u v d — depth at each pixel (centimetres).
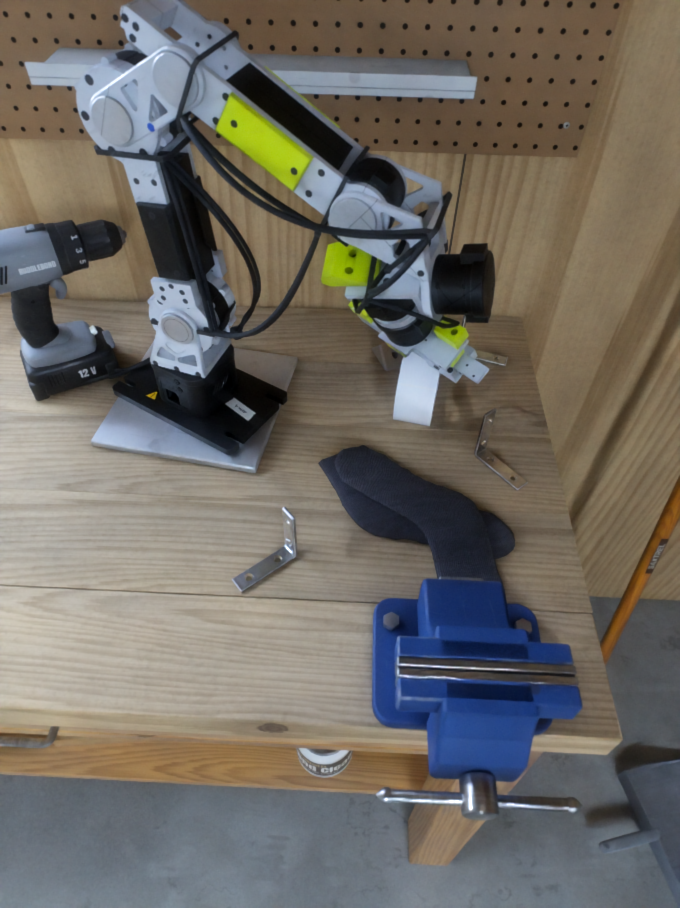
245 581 68.9
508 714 48.1
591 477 132.6
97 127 57.7
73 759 122.0
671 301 99.8
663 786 138.3
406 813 134.5
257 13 71.3
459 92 67.5
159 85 52.8
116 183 89.4
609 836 132.2
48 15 72.4
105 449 81.9
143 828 131.9
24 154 86.9
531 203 88.9
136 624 65.9
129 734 75.4
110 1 71.1
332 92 68.0
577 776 139.8
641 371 110.7
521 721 48.4
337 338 97.6
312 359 94.3
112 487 77.8
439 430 85.0
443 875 127.2
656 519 142.5
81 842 130.1
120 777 120.1
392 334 68.5
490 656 51.1
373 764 122.2
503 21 70.8
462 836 106.8
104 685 61.6
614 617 117.4
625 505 139.2
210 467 80.1
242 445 81.2
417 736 60.6
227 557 71.4
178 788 137.0
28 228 74.8
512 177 86.3
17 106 79.9
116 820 132.8
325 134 56.4
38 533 73.2
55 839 130.4
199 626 65.8
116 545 72.2
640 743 144.6
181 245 65.5
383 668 61.7
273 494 77.4
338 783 119.9
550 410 118.7
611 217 89.9
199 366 76.9
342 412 87.0
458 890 125.6
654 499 137.2
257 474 79.5
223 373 82.1
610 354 108.2
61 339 85.2
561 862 129.0
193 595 68.2
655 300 99.8
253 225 93.3
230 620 66.3
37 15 72.4
